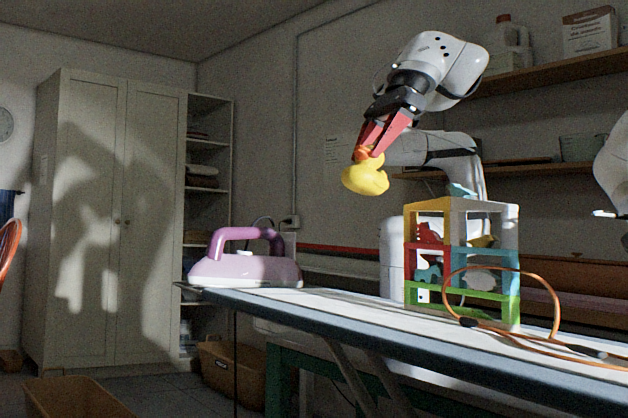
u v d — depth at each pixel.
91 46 3.429
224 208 3.228
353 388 0.690
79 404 2.127
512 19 1.801
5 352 2.996
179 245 2.999
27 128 3.209
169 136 3.036
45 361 2.627
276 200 2.848
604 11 1.443
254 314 0.722
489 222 0.840
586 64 1.467
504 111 1.800
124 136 2.906
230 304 0.772
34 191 3.092
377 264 1.961
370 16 2.364
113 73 3.481
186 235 3.097
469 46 0.750
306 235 2.618
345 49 2.485
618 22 1.476
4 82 3.171
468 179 0.866
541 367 0.442
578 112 1.602
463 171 0.877
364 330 0.564
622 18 1.462
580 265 1.316
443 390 0.679
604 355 0.475
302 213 2.657
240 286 0.967
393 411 2.093
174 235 2.991
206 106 3.442
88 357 2.722
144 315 2.883
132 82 2.953
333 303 0.752
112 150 2.878
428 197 2.032
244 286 0.968
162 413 2.351
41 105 3.112
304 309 0.690
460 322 0.625
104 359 2.758
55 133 2.770
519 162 1.632
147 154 2.967
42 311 2.713
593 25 1.463
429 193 2.030
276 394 0.916
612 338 1.092
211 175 3.224
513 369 0.429
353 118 2.405
